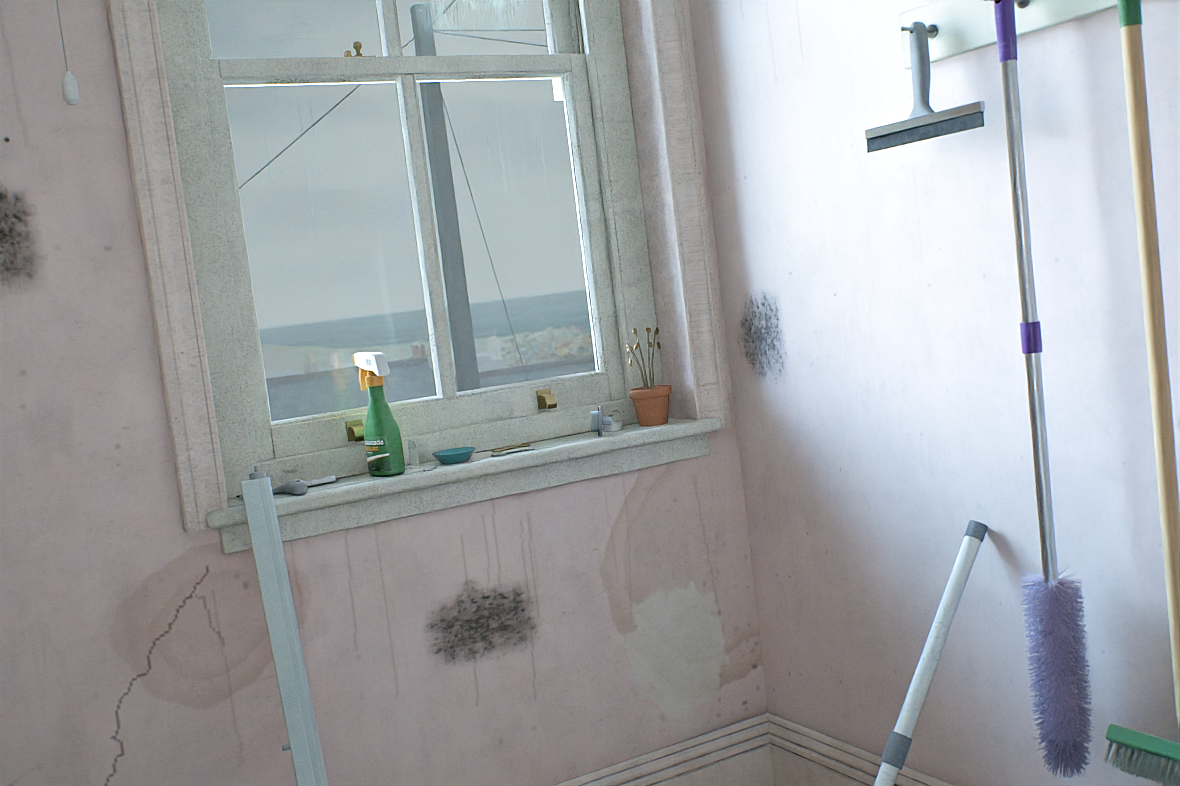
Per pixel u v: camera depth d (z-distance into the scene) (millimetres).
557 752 2419
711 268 2561
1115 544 1824
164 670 2056
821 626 2465
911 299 2117
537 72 2531
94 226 1996
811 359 2373
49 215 1964
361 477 2283
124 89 1996
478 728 2336
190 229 2169
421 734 2280
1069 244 1819
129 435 2025
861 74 2145
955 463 2082
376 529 2234
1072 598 1827
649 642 2521
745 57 2417
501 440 2469
